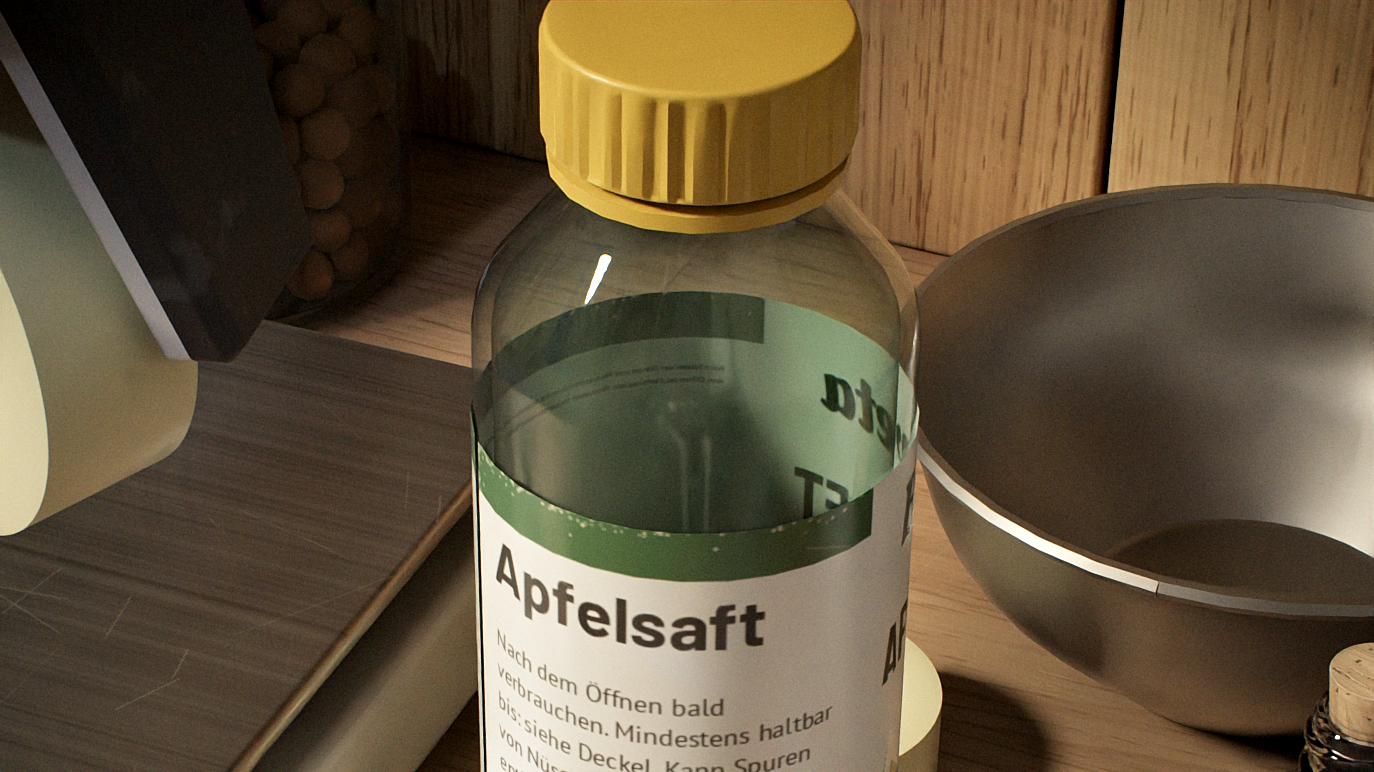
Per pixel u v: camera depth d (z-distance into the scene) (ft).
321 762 2.051
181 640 2.062
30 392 1.173
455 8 2.832
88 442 1.196
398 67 2.888
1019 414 2.417
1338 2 2.504
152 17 1.104
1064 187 2.682
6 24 1.069
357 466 2.211
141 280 1.151
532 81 2.839
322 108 2.608
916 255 2.767
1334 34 2.518
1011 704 2.302
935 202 2.738
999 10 2.623
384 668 2.121
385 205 2.731
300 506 2.175
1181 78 2.589
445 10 2.837
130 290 1.158
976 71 2.659
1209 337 2.469
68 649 2.054
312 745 2.058
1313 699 2.124
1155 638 2.110
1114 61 2.624
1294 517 2.446
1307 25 2.523
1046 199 2.694
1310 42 2.530
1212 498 2.454
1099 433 2.447
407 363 2.309
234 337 1.168
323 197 2.618
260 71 1.164
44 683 2.028
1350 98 2.540
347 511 2.171
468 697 2.237
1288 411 2.464
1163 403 2.465
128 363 1.187
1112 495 2.437
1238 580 2.393
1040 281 2.416
